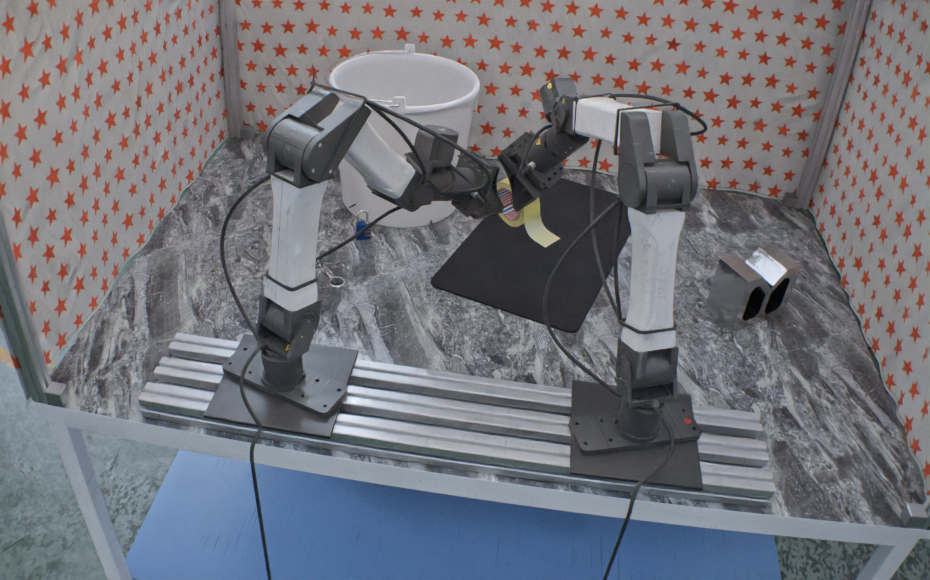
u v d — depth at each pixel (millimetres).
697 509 1131
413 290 1523
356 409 1226
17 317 1133
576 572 1676
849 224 1598
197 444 1244
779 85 1722
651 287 1062
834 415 1285
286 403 1207
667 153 1044
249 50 1899
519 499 1192
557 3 1708
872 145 1508
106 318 1422
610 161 1910
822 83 1695
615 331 1448
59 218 1274
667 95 1784
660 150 1061
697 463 1135
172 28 1590
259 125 2021
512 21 1752
